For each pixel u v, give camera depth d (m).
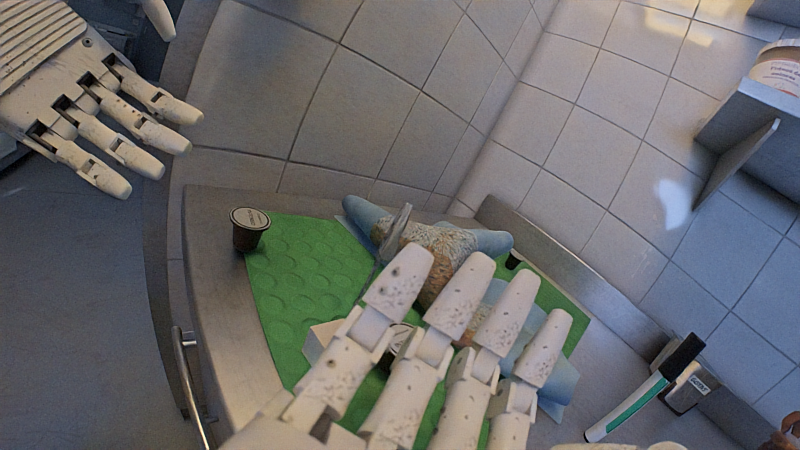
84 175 0.081
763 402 0.222
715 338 0.318
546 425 0.173
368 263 0.284
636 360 0.390
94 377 0.441
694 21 0.319
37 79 0.054
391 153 0.548
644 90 0.440
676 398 0.253
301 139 0.403
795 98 0.134
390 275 0.080
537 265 0.622
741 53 0.263
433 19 0.402
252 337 0.142
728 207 0.320
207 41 0.222
